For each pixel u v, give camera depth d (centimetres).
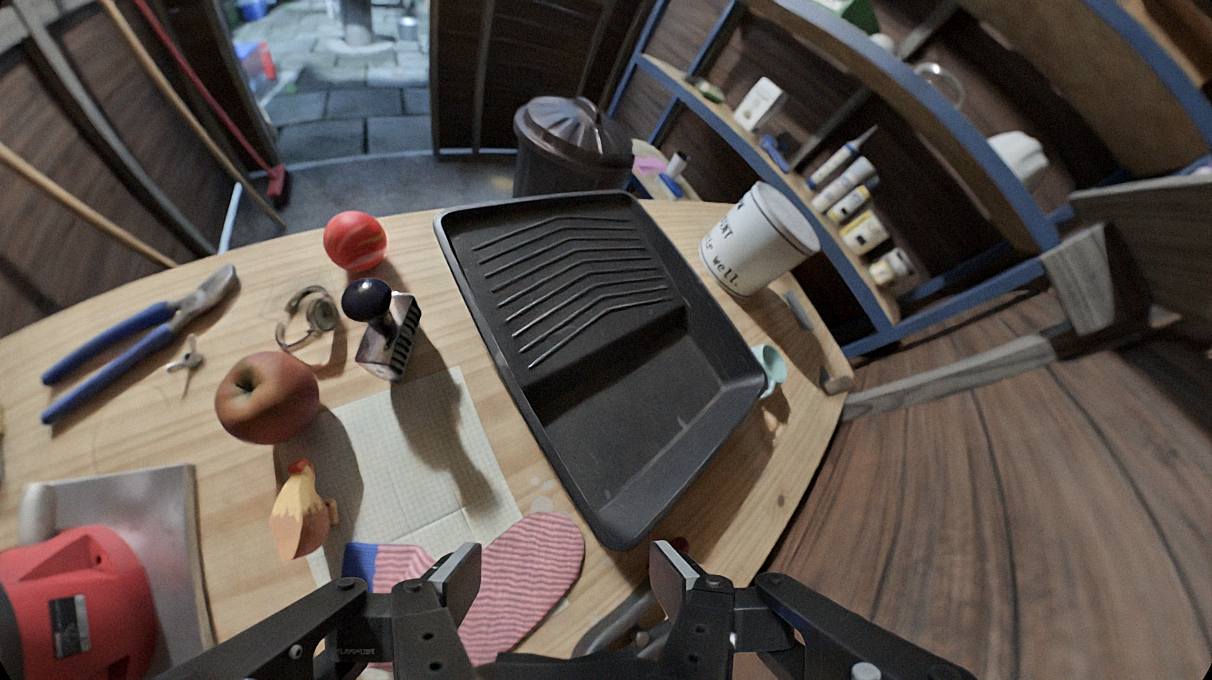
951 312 43.8
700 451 23.1
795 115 87.3
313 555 12.2
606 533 15.9
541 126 77.7
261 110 72.5
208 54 39.5
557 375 23.8
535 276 25.7
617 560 20.6
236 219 79.4
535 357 23.1
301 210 96.6
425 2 301.1
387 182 123.9
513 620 15.3
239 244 77.1
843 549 23.6
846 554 22.7
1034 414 16.3
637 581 20.2
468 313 25.6
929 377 34.6
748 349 30.6
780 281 58.9
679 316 35.1
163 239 40.9
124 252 27.1
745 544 25.6
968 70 37.2
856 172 57.7
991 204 41.4
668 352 33.4
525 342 23.1
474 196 143.7
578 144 80.1
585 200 32.2
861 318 87.4
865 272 65.7
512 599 16.0
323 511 12.6
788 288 59.3
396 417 19.0
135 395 8.8
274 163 90.8
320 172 108.7
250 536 10.6
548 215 28.9
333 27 183.6
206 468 10.6
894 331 56.2
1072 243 12.7
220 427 12.3
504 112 146.8
